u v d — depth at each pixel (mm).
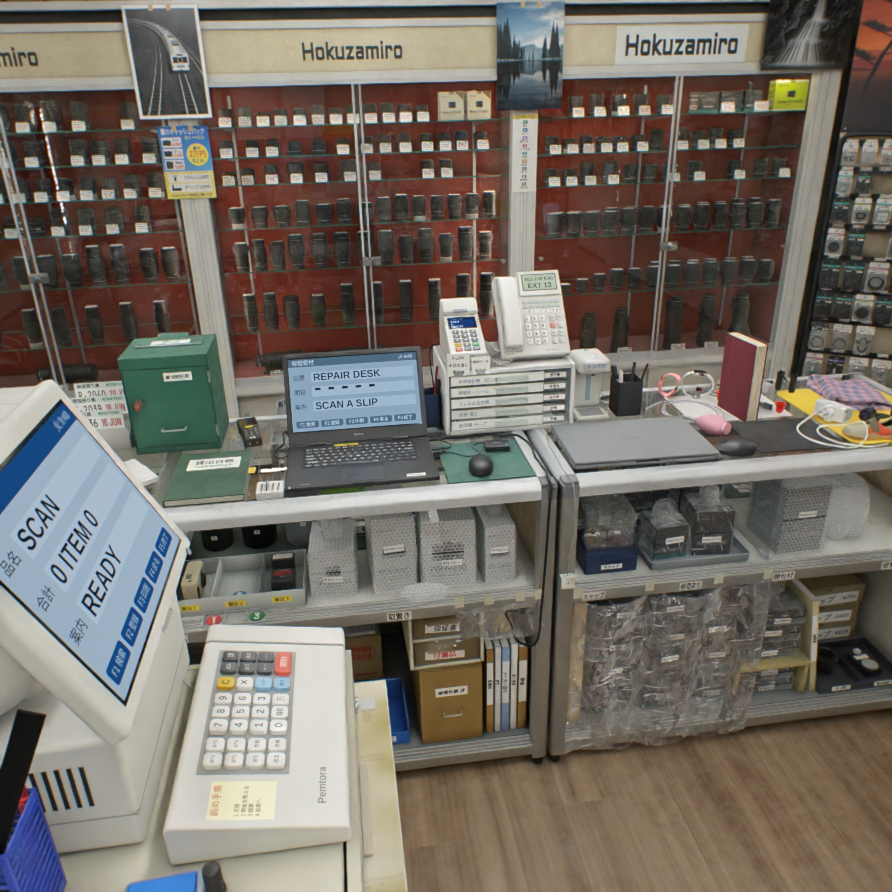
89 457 903
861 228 3710
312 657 1041
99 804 784
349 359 2031
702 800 2066
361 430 2028
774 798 2066
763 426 2085
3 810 643
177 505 1753
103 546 834
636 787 2110
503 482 1819
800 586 2232
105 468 924
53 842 756
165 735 922
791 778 2125
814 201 3773
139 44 3086
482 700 2225
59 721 777
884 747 2217
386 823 963
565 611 1970
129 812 793
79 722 775
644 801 2068
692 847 1937
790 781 2116
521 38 3269
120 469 958
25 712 603
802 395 2294
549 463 1936
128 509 924
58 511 791
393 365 2044
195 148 3291
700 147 3651
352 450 1971
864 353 3911
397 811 979
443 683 2078
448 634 2042
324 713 948
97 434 951
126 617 806
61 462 843
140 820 805
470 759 2141
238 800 813
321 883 773
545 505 1830
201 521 1722
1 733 764
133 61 3107
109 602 792
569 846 1949
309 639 1076
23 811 702
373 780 1025
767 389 2307
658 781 2127
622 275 3889
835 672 2384
